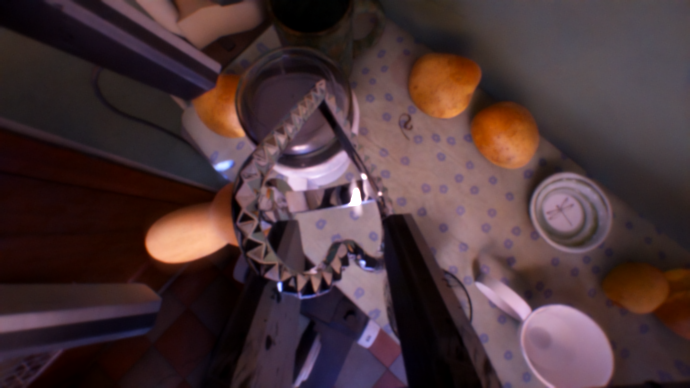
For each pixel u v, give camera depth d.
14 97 0.362
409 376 0.064
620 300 0.302
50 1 0.056
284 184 0.109
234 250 1.202
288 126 0.074
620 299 0.302
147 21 0.069
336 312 0.958
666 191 0.347
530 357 0.297
